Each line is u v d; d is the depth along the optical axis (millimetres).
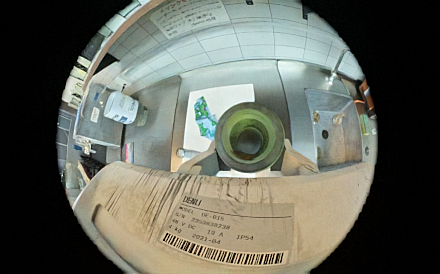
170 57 472
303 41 276
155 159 588
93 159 2709
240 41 382
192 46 417
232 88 521
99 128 528
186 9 211
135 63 441
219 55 478
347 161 397
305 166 55
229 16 255
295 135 406
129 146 687
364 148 231
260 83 485
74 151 2119
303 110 407
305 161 58
